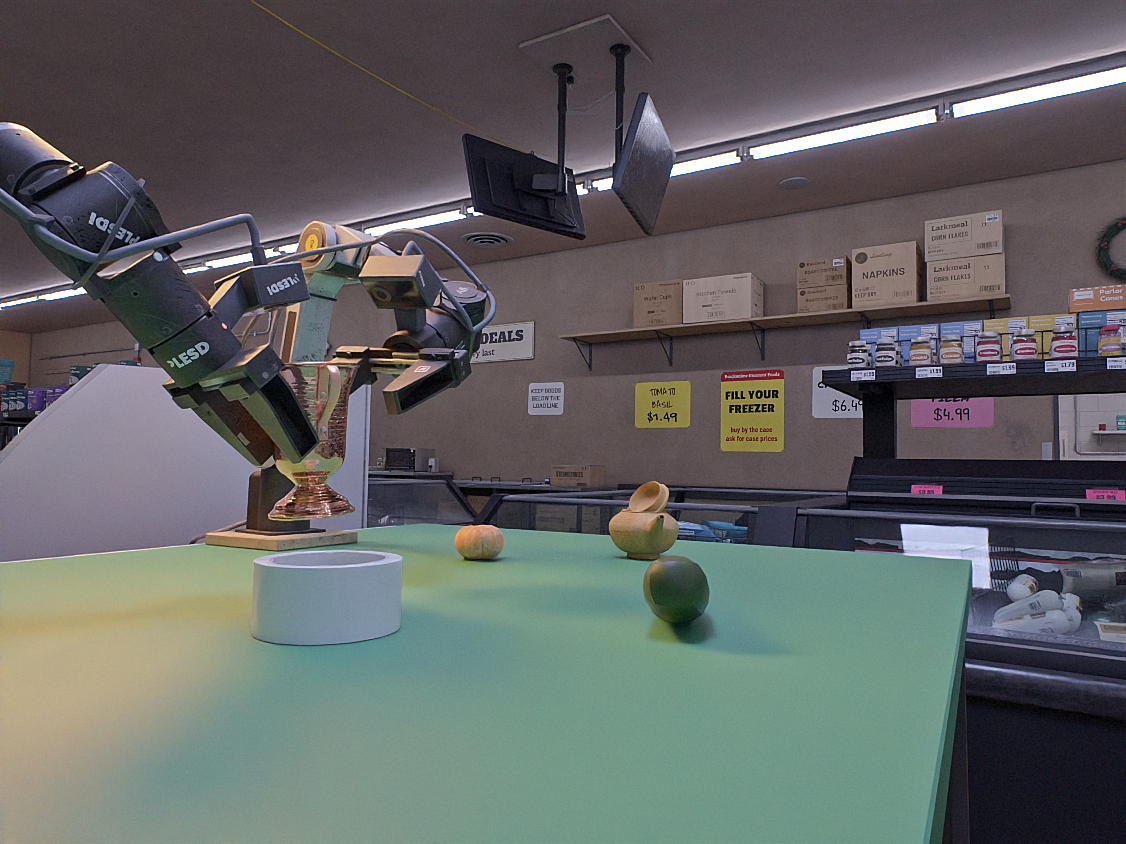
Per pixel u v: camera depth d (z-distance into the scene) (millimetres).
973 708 1776
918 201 6018
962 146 5155
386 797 266
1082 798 1670
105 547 1635
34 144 543
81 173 532
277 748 310
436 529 1343
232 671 422
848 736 334
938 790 291
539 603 640
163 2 3684
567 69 4155
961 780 959
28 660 441
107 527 1638
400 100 4613
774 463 6496
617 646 492
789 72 4222
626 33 3859
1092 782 1660
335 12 3730
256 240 623
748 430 6630
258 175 5865
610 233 7163
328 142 5236
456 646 486
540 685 403
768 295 6606
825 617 601
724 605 646
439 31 3874
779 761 304
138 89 4548
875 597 700
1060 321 2567
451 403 8418
